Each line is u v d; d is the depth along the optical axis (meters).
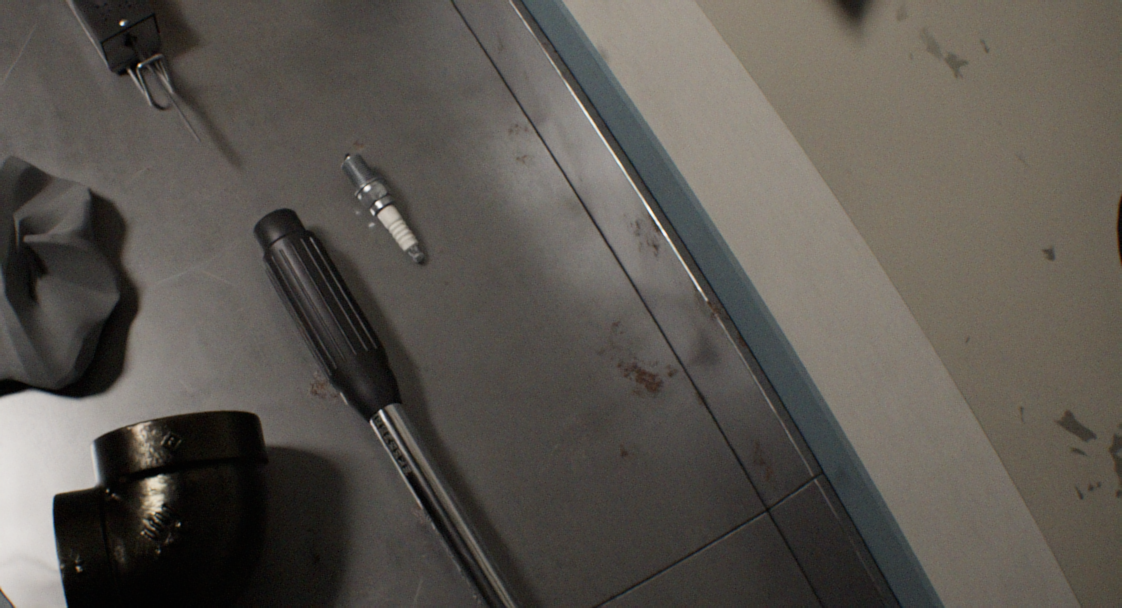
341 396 0.605
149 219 0.642
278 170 0.659
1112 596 0.314
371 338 0.589
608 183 0.613
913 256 0.361
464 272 0.638
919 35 0.312
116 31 0.649
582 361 0.620
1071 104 0.264
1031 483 0.341
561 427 0.604
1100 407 0.295
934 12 0.302
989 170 0.307
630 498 0.589
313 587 0.563
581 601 0.566
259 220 0.616
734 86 0.474
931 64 0.313
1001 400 0.343
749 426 0.571
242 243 0.639
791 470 0.545
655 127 0.560
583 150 0.626
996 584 0.424
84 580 0.474
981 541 0.425
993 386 0.344
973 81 0.298
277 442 0.593
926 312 0.366
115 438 0.508
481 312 0.629
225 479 0.508
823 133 0.383
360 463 0.591
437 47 0.699
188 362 0.608
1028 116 0.282
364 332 0.589
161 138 0.664
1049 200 0.287
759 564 0.577
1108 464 0.299
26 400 0.594
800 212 0.467
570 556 0.575
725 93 0.484
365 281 0.633
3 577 0.553
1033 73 0.273
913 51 0.318
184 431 0.505
